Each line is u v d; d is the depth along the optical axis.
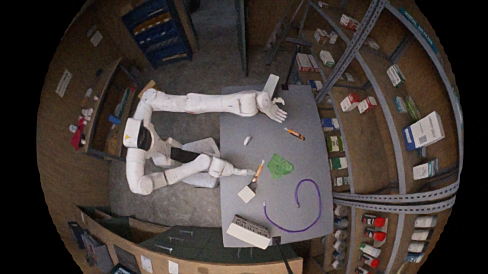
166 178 0.748
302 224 0.816
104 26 0.912
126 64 2.010
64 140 0.647
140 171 0.507
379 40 0.604
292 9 1.612
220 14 3.011
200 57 2.354
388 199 0.420
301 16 1.729
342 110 0.904
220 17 2.932
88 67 0.970
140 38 1.576
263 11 1.687
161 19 1.358
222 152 0.980
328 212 0.832
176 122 1.925
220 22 2.818
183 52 2.227
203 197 1.606
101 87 1.126
